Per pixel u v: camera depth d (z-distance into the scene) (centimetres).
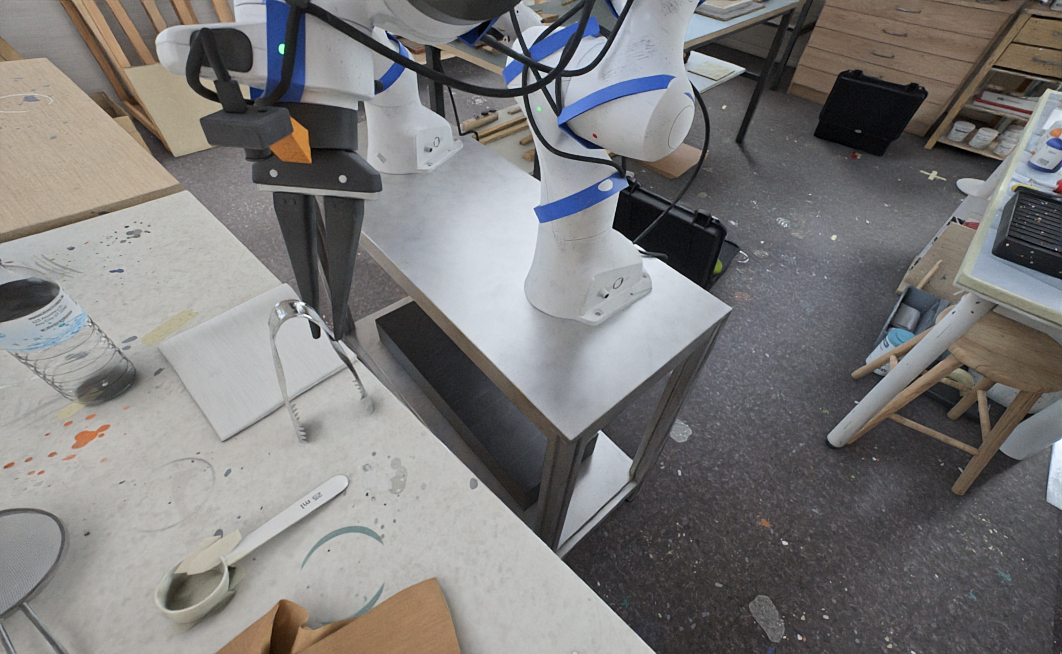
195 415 48.5
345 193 37.6
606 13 198.5
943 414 165.7
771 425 156.9
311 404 50.4
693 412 158.2
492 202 98.5
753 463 146.7
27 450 45.0
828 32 336.5
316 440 47.6
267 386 50.9
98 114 89.5
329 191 37.6
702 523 132.5
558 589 40.0
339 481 44.6
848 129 306.0
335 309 40.5
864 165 296.1
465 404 124.6
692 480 141.3
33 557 39.2
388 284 189.3
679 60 52.3
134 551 39.7
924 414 165.0
